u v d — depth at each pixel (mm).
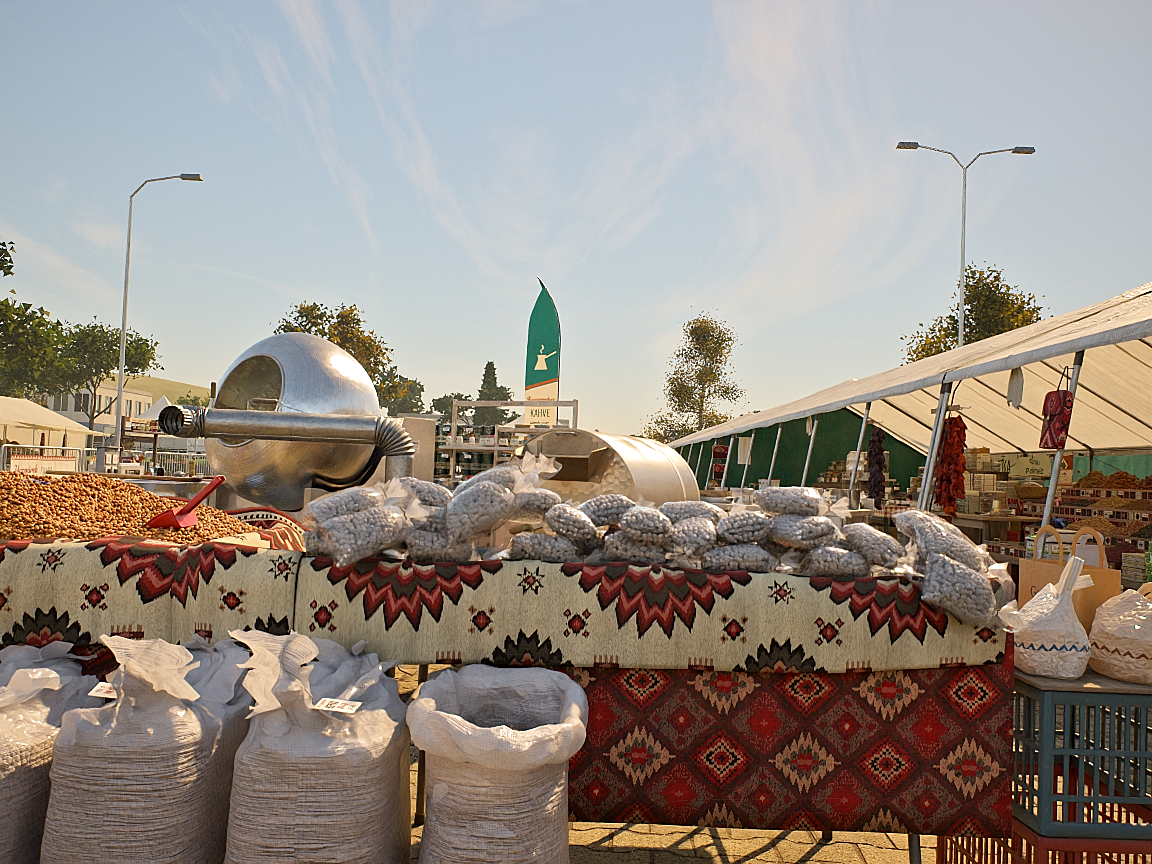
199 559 1906
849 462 14809
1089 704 1910
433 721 1452
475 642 1899
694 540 1959
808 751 1914
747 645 1899
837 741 1916
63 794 1455
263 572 1897
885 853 2536
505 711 1829
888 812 1916
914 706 1923
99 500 2311
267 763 1439
